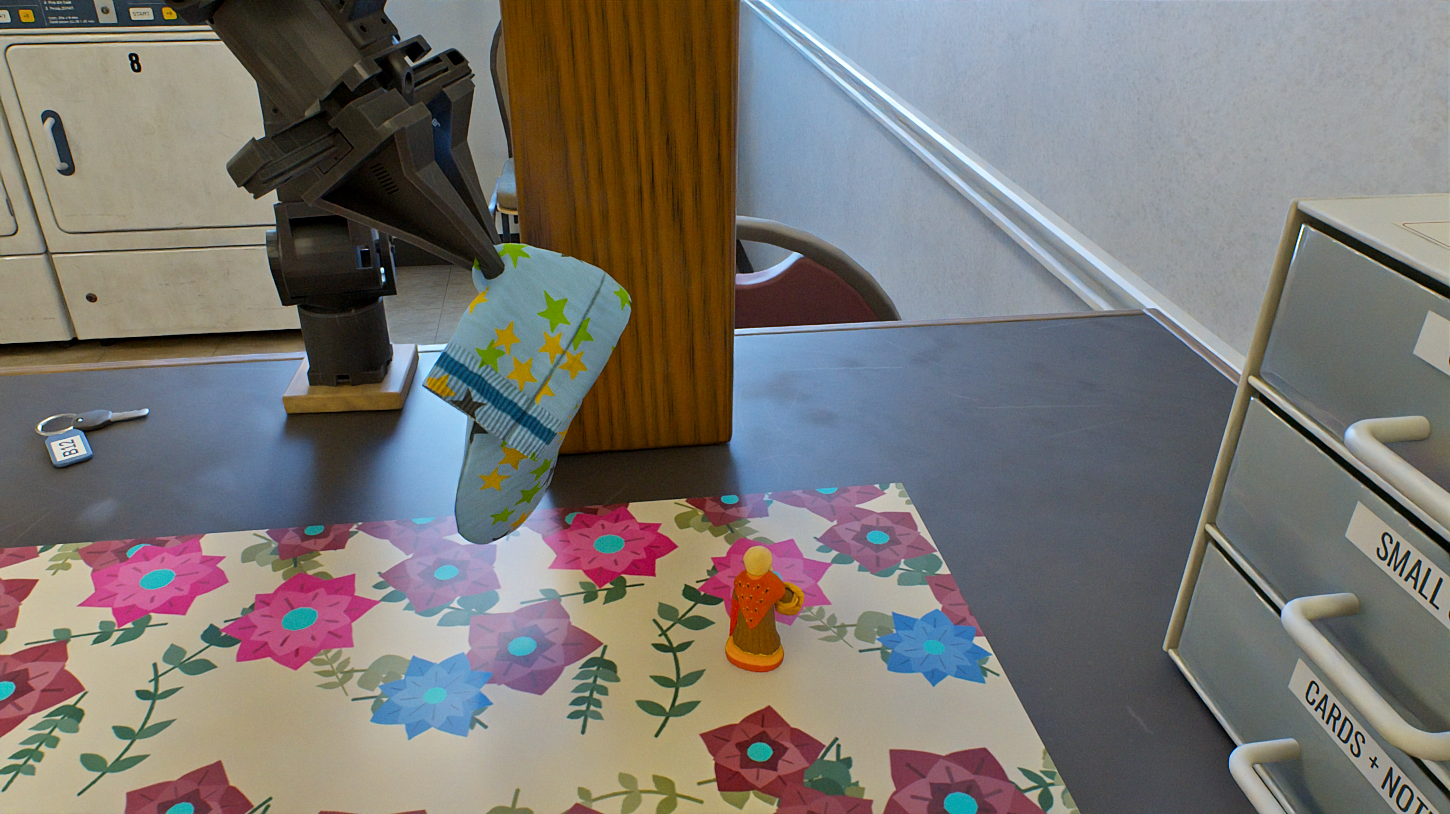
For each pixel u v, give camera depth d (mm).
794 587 524
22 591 582
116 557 611
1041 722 508
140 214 2718
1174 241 963
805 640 557
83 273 2774
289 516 651
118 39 2513
